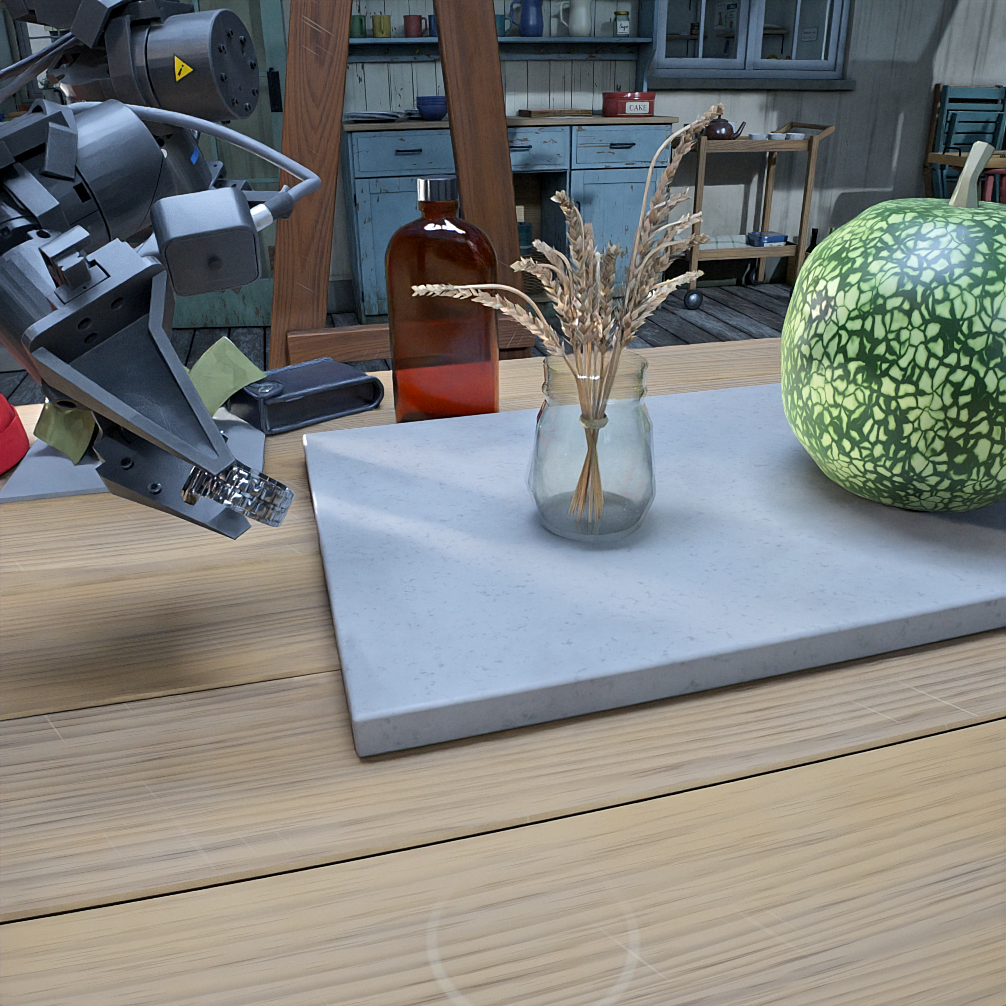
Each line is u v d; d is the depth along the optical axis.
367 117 3.533
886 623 0.446
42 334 0.309
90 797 0.372
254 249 0.419
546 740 0.403
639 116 3.766
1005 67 4.526
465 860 0.341
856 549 0.510
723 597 0.465
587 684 0.408
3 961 0.298
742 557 0.504
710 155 4.350
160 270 0.334
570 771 0.385
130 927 0.312
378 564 0.502
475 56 1.691
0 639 0.481
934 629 0.459
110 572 0.547
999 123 4.502
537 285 4.063
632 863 0.338
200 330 3.991
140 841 0.350
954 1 4.298
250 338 3.843
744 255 4.190
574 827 0.355
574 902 0.322
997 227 0.455
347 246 4.110
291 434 0.757
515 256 1.889
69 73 0.501
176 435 0.338
